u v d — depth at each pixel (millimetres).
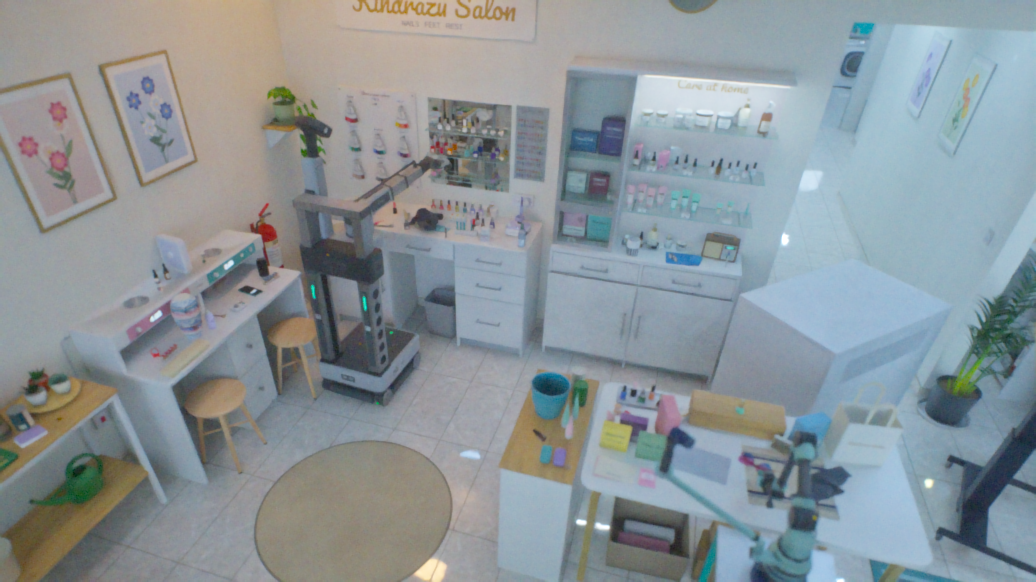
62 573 2900
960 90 4308
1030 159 3316
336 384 3909
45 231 2694
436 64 3776
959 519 3140
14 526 2805
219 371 3481
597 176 3751
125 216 3100
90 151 2833
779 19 3120
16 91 2470
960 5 2878
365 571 2930
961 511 3167
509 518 2720
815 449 1993
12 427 2572
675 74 3186
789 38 3153
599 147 3628
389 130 4105
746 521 2296
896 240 4960
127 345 3165
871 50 8532
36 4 2492
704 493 2403
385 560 2981
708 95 3407
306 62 4025
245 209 3978
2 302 2589
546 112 3738
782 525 2283
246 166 3908
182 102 3312
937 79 4779
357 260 3300
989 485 3096
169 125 3242
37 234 2679
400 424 3777
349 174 4397
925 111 4890
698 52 3313
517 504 2646
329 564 2958
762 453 2586
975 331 3720
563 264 3958
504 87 3731
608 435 2552
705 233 3863
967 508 3183
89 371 3070
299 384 4079
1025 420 2895
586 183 3910
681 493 2402
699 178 3466
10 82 2454
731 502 2369
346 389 3879
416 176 3719
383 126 4101
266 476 3415
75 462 2858
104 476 3059
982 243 3636
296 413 3844
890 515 2330
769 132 3421
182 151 3361
